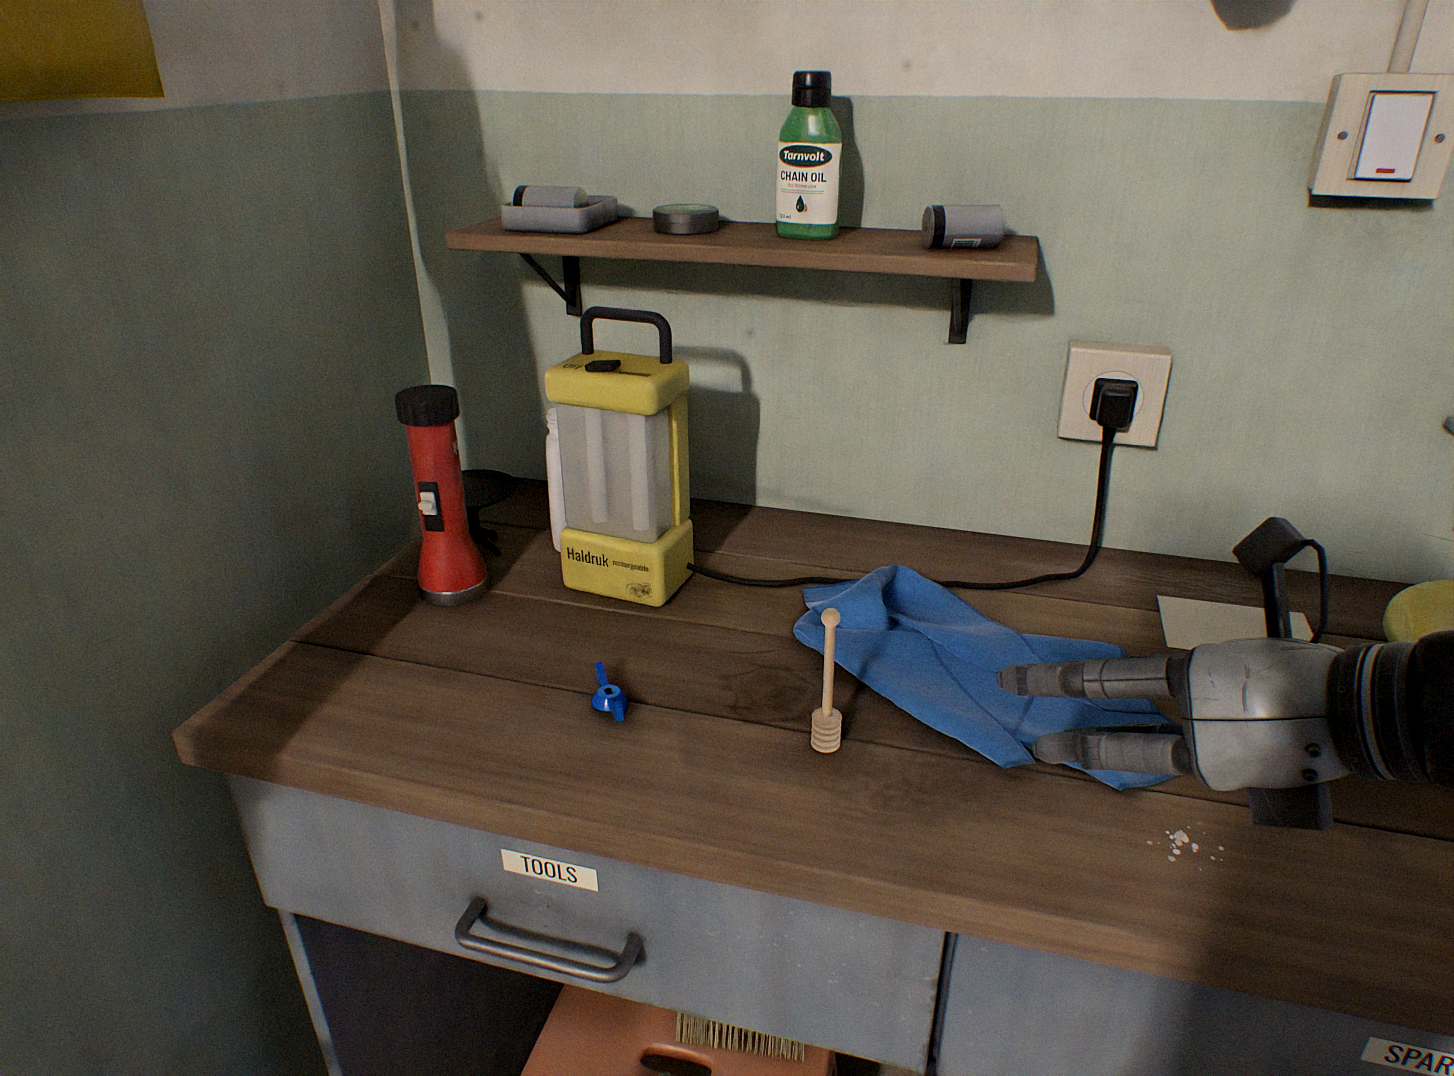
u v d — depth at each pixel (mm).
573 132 921
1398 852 593
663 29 859
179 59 712
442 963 1076
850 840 604
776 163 884
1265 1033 563
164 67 701
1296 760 425
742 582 884
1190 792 642
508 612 844
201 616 803
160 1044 815
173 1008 825
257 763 684
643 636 811
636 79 884
